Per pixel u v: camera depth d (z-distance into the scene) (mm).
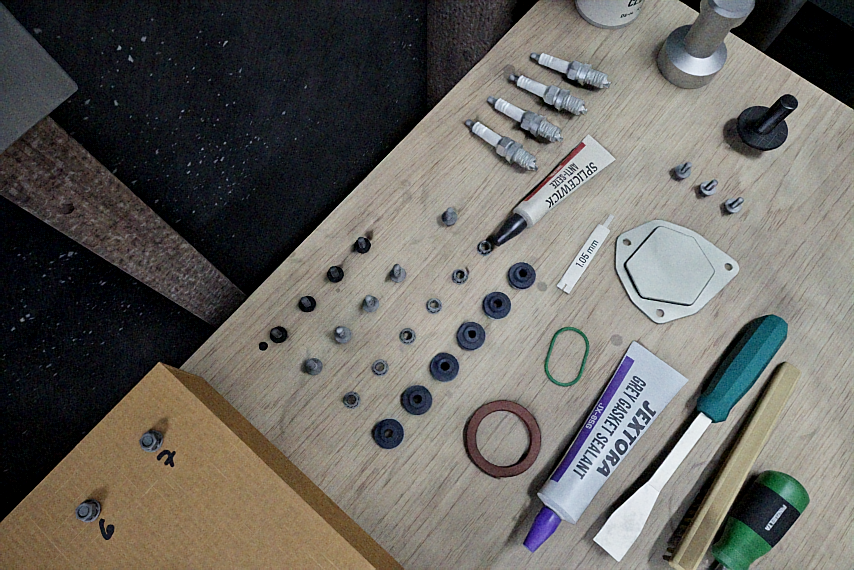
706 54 514
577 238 496
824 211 504
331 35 524
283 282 484
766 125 494
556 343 469
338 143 673
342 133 665
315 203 728
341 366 463
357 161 747
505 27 605
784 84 542
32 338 467
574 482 406
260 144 544
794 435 448
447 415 452
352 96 628
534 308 478
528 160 498
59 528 356
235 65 447
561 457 443
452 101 536
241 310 477
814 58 1263
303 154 623
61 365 522
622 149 521
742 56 551
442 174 514
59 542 353
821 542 425
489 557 422
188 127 450
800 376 452
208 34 405
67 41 326
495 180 512
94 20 331
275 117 536
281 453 439
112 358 583
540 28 560
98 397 610
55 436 592
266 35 454
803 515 431
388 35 605
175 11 371
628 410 435
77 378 556
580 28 560
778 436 448
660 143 523
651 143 523
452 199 506
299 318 475
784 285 484
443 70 708
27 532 355
